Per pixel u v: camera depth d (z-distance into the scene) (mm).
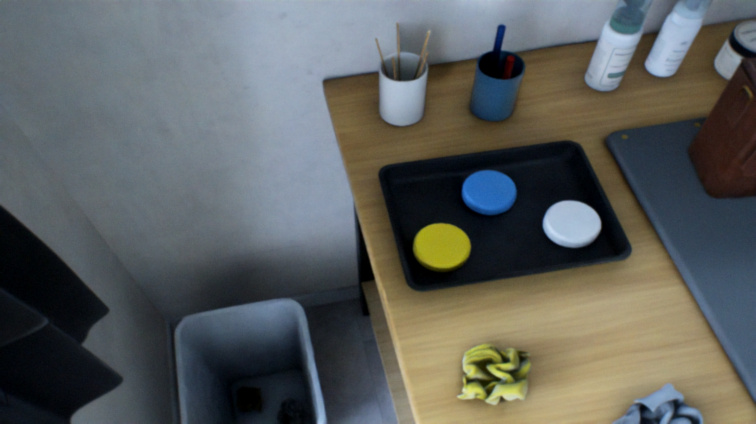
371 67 1064
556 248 879
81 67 941
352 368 1699
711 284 836
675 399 745
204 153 1161
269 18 936
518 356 791
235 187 1267
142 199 1238
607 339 808
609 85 1031
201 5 893
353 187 938
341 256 1603
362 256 1466
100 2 857
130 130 1072
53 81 952
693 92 1045
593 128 1002
